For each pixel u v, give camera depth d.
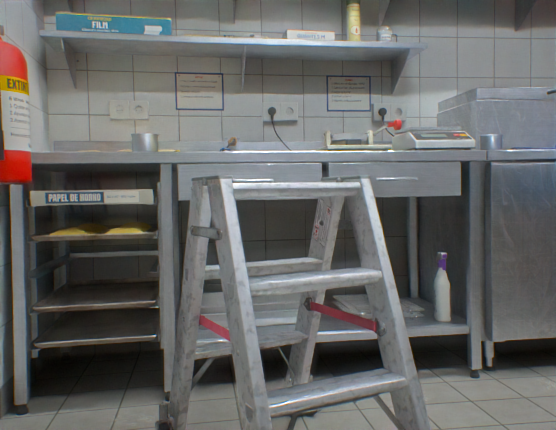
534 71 3.003
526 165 2.230
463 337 2.855
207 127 2.732
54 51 2.612
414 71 2.896
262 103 2.752
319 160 2.084
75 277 2.652
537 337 2.256
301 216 2.819
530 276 2.245
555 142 2.490
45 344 1.958
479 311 2.230
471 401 1.998
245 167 2.040
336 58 2.783
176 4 2.695
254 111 2.767
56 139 2.623
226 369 2.395
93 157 1.954
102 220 2.664
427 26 2.901
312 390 1.275
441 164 2.163
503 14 2.966
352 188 1.500
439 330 2.226
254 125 2.769
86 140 2.644
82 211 2.649
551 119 2.484
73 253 2.539
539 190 2.242
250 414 1.210
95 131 2.649
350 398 1.294
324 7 2.811
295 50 2.614
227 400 2.039
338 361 2.478
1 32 1.652
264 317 2.273
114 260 2.678
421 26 2.896
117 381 2.278
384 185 2.128
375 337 2.184
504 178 2.217
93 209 2.657
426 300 2.809
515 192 2.226
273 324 2.285
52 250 2.619
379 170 2.123
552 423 1.815
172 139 2.707
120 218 2.677
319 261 1.668
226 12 2.734
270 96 2.778
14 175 1.615
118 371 2.406
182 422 1.662
